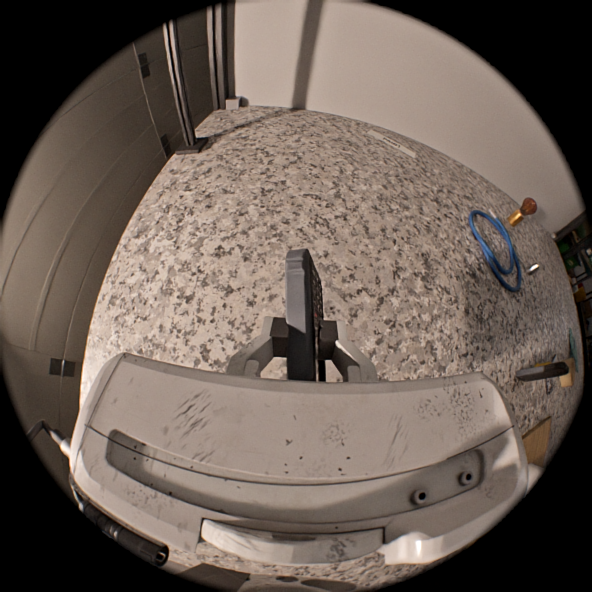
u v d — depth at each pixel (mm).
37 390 289
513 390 255
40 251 322
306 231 311
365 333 267
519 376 251
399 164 421
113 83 304
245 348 101
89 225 541
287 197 332
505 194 538
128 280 254
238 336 249
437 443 53
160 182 325
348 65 322
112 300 241
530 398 250
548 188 379
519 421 230
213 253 283
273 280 278
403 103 397
